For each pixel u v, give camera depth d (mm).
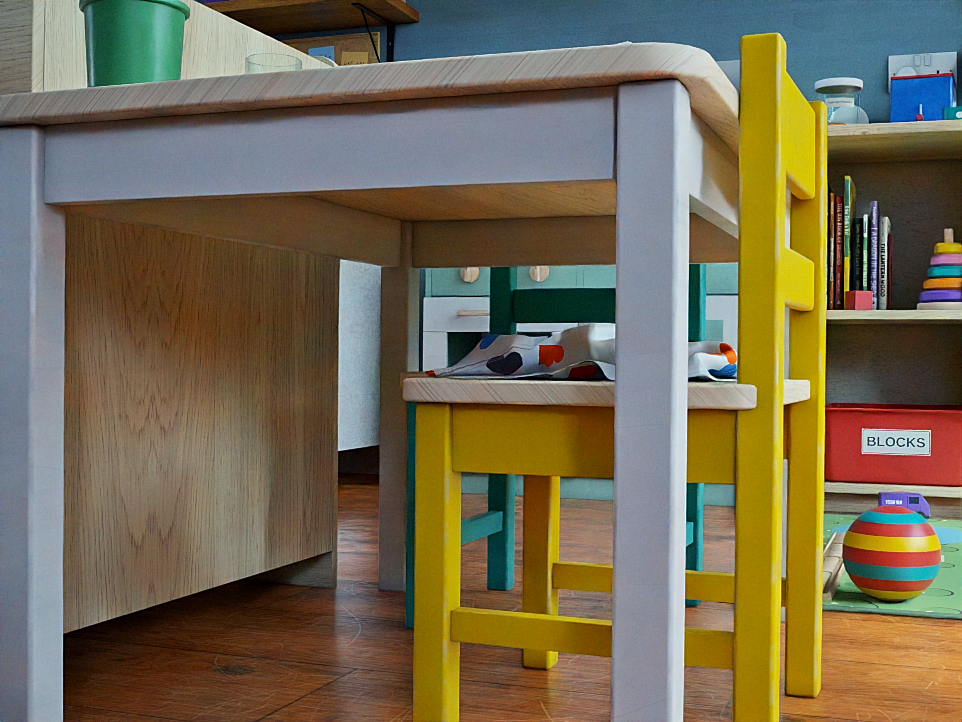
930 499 2449
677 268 771
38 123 943
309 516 1571
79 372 1146
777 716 904
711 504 2602
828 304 2620
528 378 987
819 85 2533
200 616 1450
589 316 1591
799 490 1123
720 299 2559
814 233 1119
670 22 2974
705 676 1199
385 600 1559
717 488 2598
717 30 2935
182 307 1302
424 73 811
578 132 802
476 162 827
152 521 1256
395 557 1611
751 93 892
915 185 2755
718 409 908
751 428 892
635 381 778
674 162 770
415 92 823
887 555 1501
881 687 1160
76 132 939
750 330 892
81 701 1087
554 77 781
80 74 1142
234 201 1228
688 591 1169
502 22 3122
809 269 1085
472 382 964
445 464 983
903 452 2450
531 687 1154
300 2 3038
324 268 1602
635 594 778
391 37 3223
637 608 778
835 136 2470
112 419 1193
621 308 781
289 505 1522
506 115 819
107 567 1188
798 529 1124
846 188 2566
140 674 1183
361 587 1644
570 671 1214
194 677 1175
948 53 2749
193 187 903
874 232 2587
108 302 1185
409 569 1395
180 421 1301
